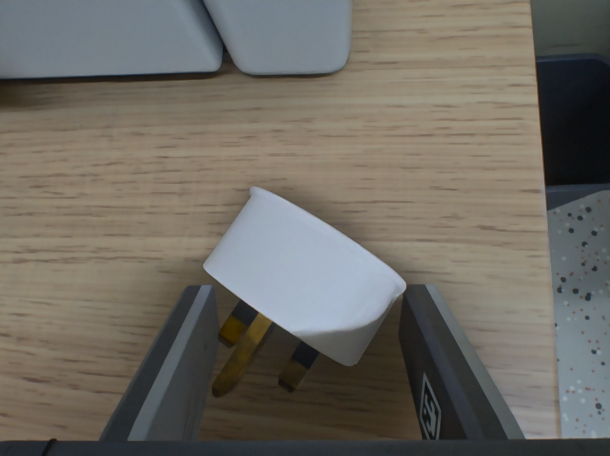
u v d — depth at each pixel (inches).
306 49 5.43
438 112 6.08
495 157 5.82
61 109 6.96
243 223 3.96
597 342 30.76
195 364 3.91
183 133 6.55
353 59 6.45
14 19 5.00
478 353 5.29
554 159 29.71
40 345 6.08
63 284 6.25
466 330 5.37
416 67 6.28
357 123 6.21
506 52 6.15
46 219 6.53
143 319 5.97
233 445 2.17
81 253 6.32
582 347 30.82
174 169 6.43
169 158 6.49
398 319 5.51
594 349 30.69
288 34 5.15
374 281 3.69
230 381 3.74
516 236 5.55
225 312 5.83
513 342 5.27
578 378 30.40
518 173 5.73
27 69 6.09
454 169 5.86
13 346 6.13
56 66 5.98
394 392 5.32
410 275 5.62
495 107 5.98
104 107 6.85
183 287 5.99
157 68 5.91
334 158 6.13
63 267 6.31
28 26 5.12
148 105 6.75
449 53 6.26
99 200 6.48
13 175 6.79
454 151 5.92
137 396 3.03
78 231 6.41
